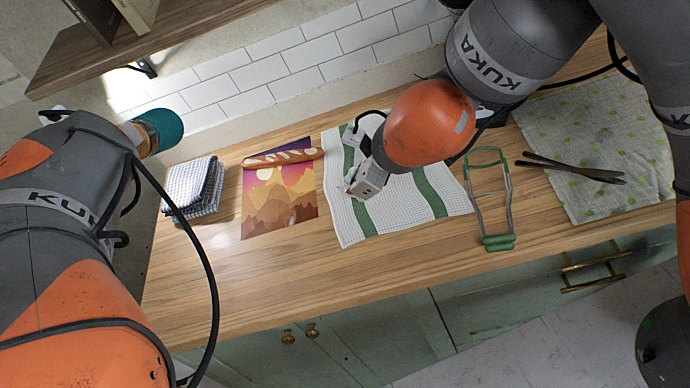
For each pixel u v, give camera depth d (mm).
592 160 951
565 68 1134
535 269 1021
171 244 1232
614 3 392
